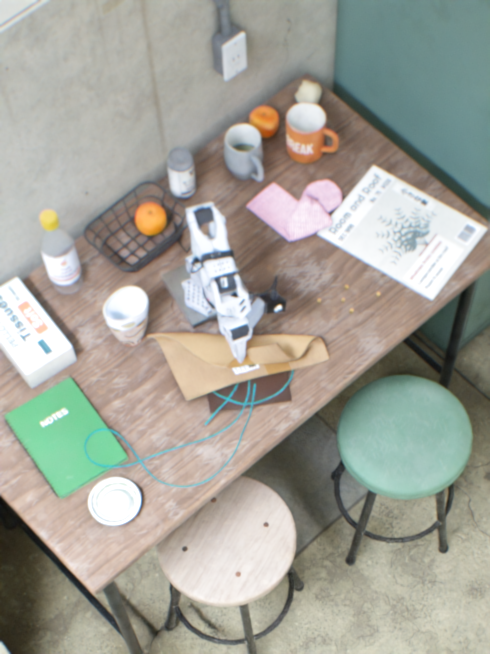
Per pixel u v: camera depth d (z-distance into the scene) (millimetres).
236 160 2296
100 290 2269
